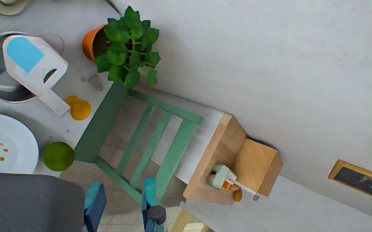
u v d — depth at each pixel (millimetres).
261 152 994
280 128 734
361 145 505
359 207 1450
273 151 968
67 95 478
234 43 401
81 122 526
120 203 1764
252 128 933
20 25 360
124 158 838
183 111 750
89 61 493
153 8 425
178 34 478
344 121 447
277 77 434
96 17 470
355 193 1072
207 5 336
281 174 1994
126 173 1710
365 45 240
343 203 1694
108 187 1610
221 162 937
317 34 272
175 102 1062
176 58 620
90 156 900
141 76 1089
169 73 794
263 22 308
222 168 860
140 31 356
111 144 1508
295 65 364
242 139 1043
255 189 942
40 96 345
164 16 434
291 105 521
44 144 469
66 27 428
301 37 294
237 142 1006
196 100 973
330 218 1744
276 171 1124
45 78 306
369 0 183
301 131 652
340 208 1734
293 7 253
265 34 331
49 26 402
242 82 545
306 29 275
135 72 401
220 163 932
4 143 396
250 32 346
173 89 1000
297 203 1938
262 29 324
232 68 501
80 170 1377
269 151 977
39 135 455
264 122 764
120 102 931
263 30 325
